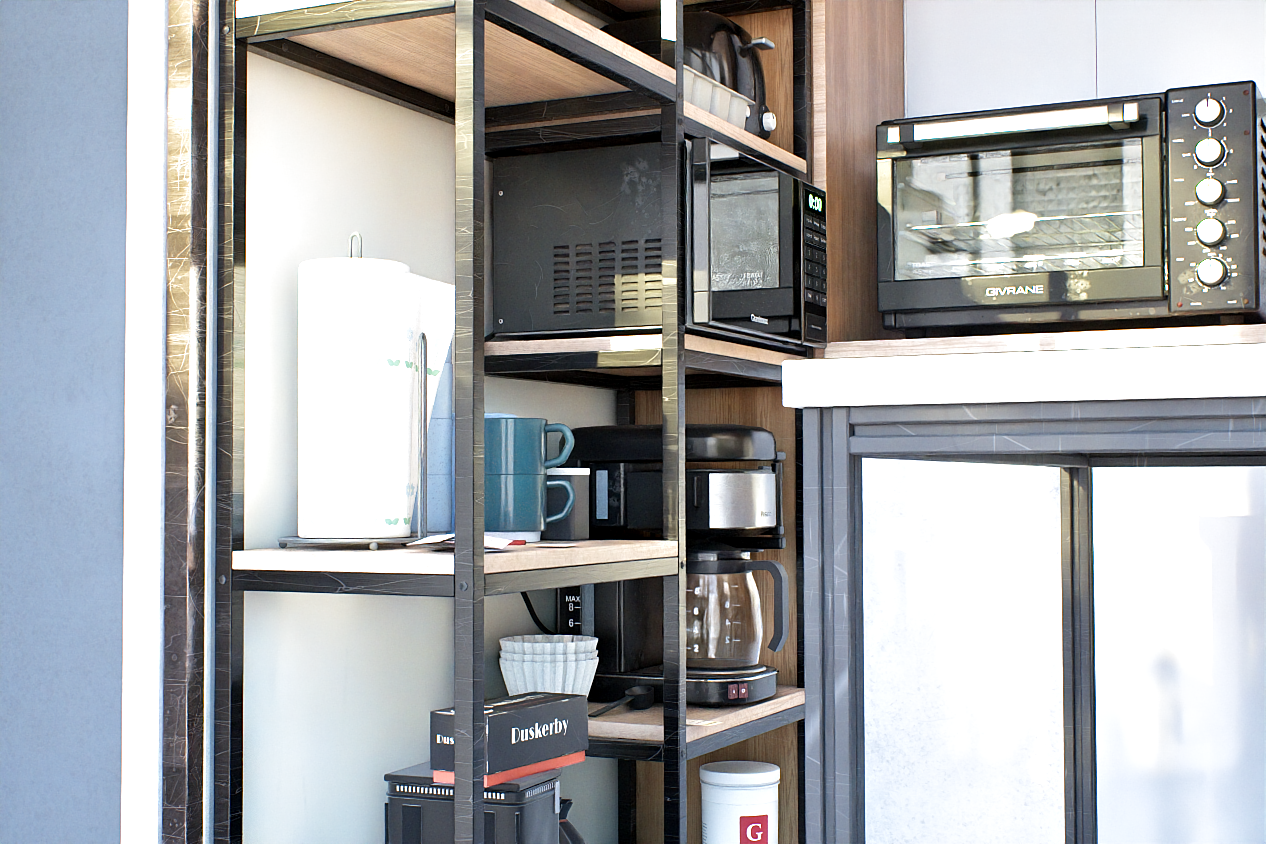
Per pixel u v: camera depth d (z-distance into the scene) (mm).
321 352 1699
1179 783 2153
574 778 2372
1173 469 2169
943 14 2726
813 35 2411
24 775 1773
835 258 2425
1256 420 987
